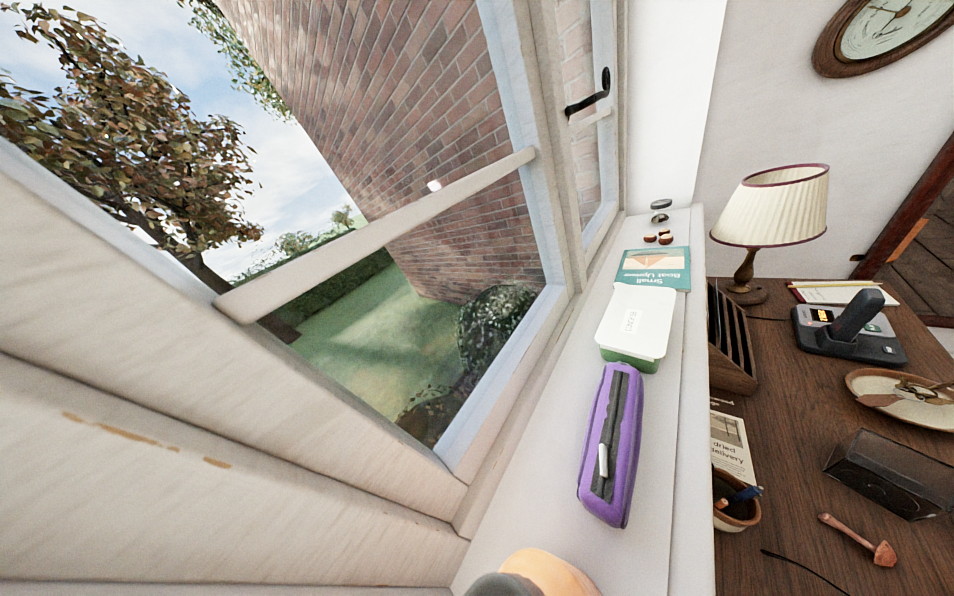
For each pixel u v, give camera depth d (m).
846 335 0.460
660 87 0.566
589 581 0.173
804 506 0.356
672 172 0.655
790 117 0.714
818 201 0.468
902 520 0.316
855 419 0.407
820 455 0.390
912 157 0.638
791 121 0.718
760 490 0.308
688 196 0.668
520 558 0.126
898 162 0.655
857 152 0.683
